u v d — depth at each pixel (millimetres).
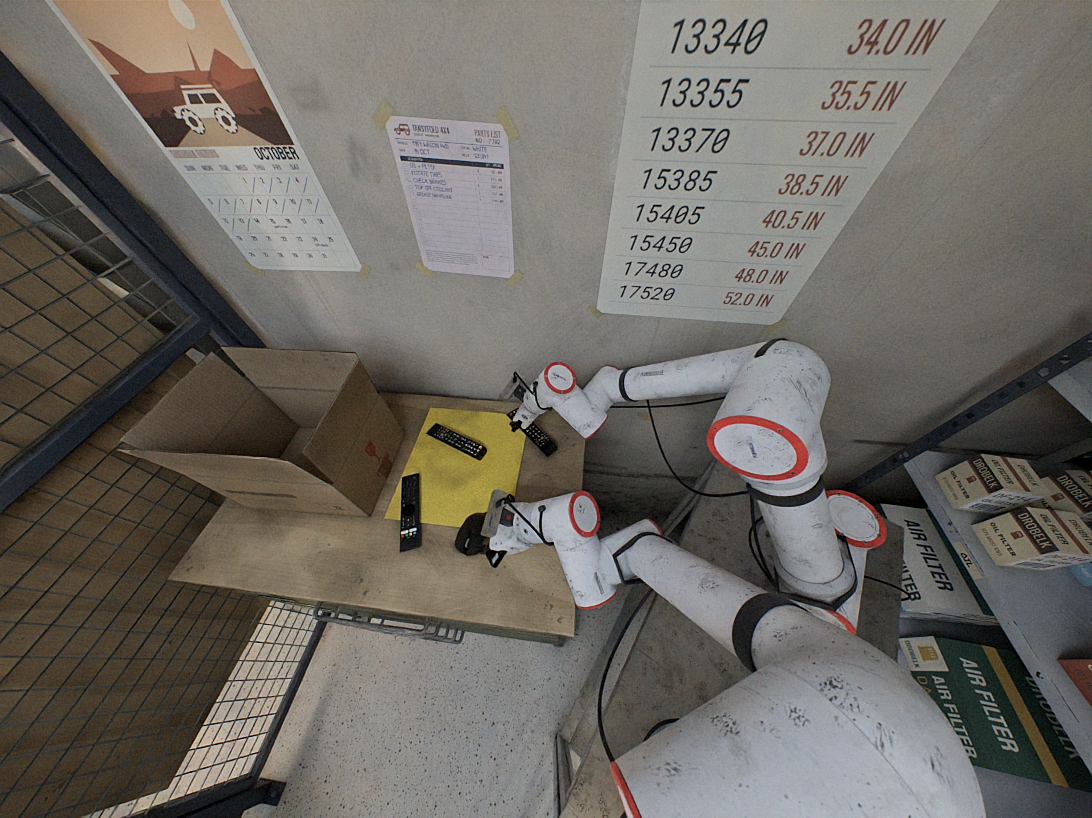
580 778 598
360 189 670
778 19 441
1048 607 741
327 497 784
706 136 542
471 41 491
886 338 791
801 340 823
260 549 833
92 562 732
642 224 657
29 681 660
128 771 829
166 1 497
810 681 226
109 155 678
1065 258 619
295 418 1016
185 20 510
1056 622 724
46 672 681
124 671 783
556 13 460
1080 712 638
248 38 518
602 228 672
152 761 877
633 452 1321
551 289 794
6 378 604
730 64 477
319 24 496
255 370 855
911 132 511
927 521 1066
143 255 746
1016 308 700
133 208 715
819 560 538
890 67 462
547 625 722
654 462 1361
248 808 1120
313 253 795
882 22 434
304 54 524
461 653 1429
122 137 649
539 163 598
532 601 750
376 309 907
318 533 854
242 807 1097
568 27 469
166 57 547
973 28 429
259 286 894
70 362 676
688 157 566
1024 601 749
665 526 1508
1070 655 690
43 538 661
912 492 1304
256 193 701
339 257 795
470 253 747
